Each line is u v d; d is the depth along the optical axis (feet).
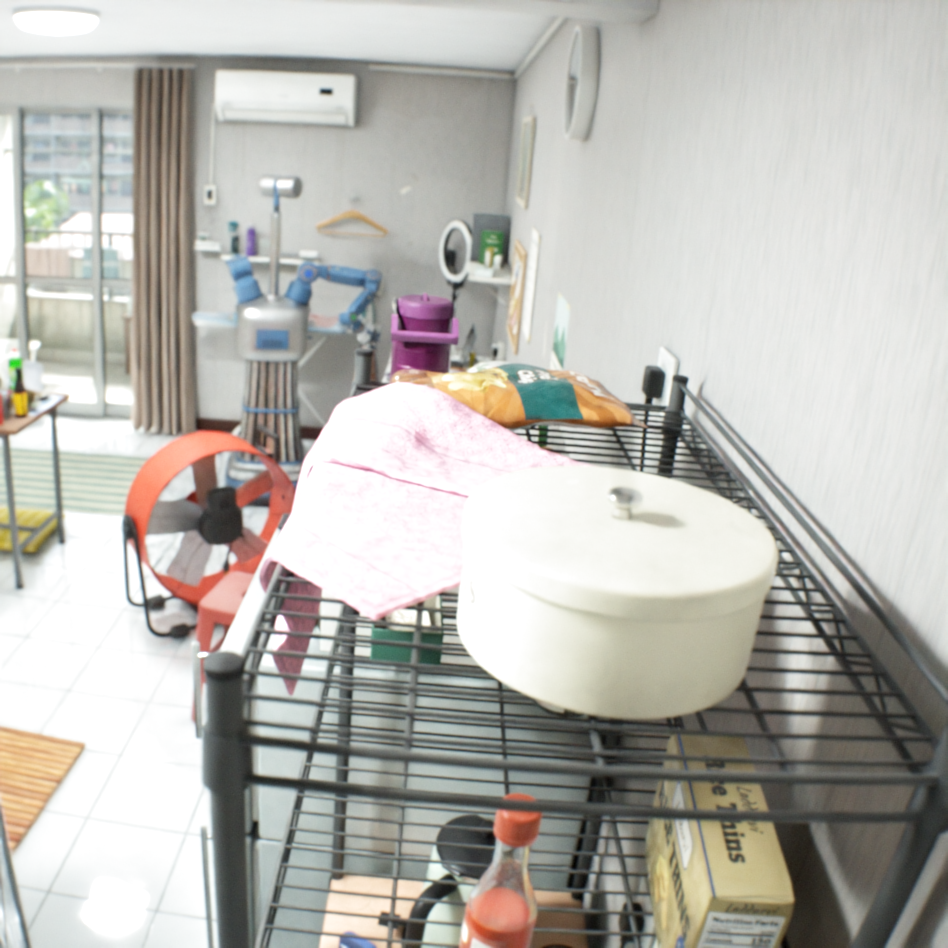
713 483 2.868
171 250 17.163
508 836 1.667
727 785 2.046
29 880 7.122
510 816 1.659
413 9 9.631
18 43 14.312
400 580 1.891
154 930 6.783
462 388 2.748
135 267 17.385
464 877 3.461
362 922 3.995
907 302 1.818
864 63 2.043
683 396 3.347
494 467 2.524
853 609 1.962
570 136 6.856
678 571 1.451
